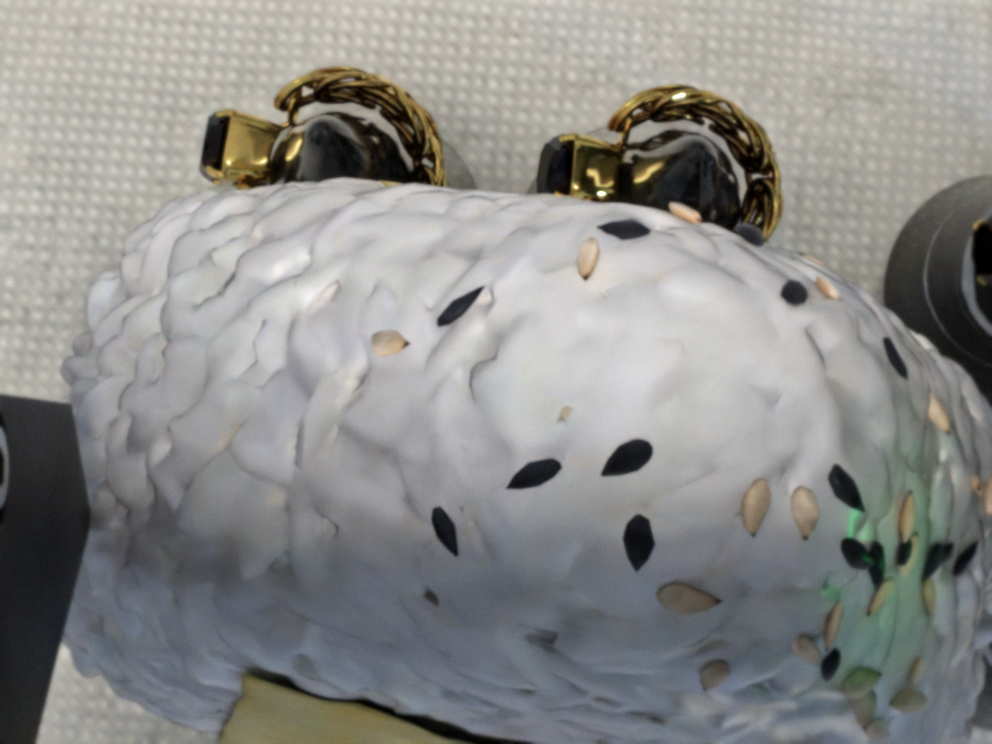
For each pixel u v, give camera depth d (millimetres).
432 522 128
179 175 304
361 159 238
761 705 134
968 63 307
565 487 123
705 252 129
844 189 306
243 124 247
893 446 130
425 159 270
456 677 138
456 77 307
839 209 306
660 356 122
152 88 306
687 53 307
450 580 129
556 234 131
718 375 123
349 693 151
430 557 130
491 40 307
